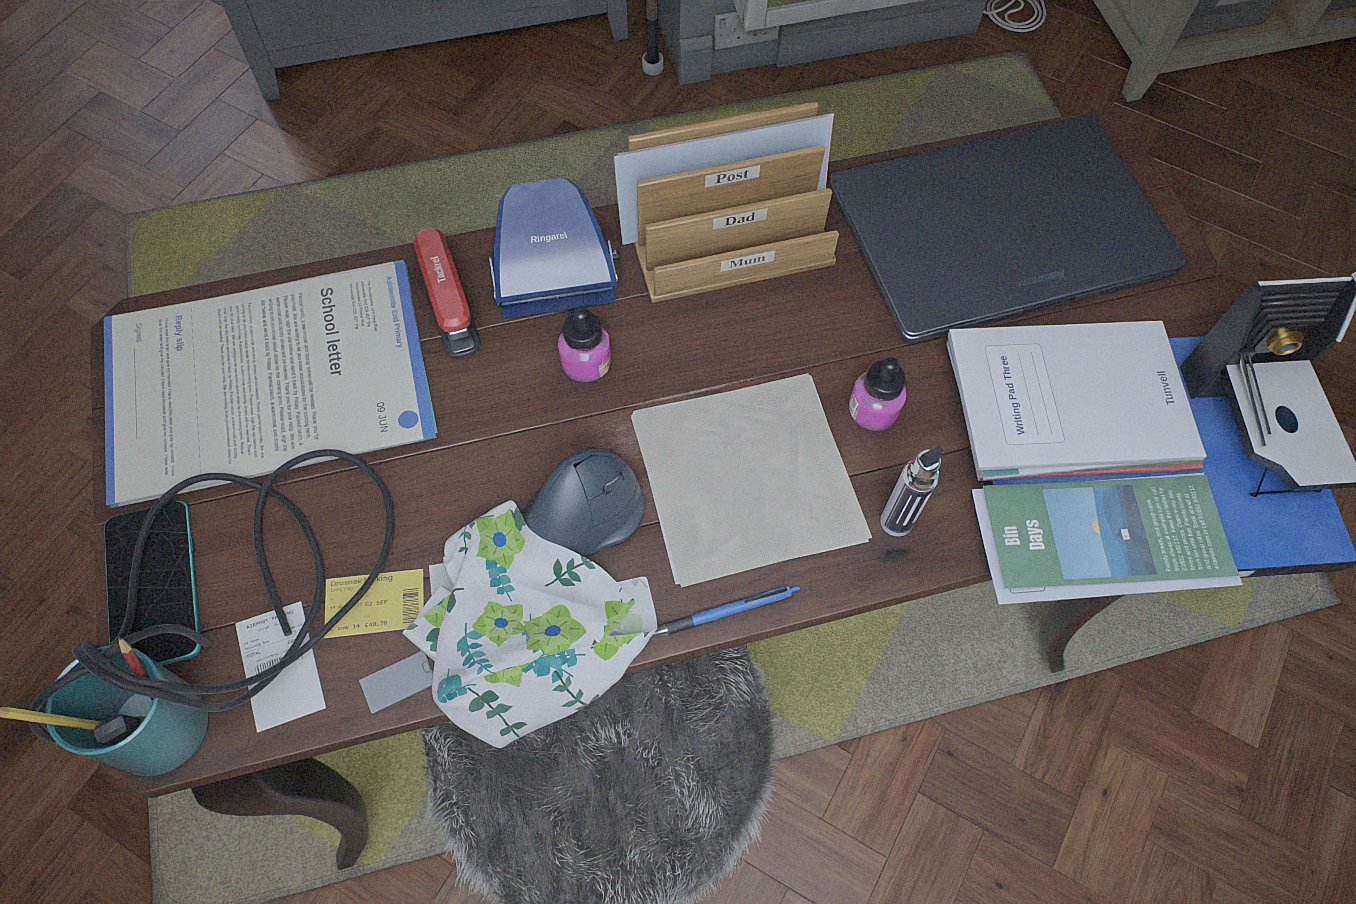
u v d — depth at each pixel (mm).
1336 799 1664
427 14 2200
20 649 1718
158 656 878
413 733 1667
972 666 1741
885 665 1738
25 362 1965
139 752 782
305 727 863
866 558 944
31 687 1691
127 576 909
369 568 928
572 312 958
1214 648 1773
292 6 2101
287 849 1584
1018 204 1111
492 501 960
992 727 1702
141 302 1049
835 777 1660
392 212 2141
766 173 1035
